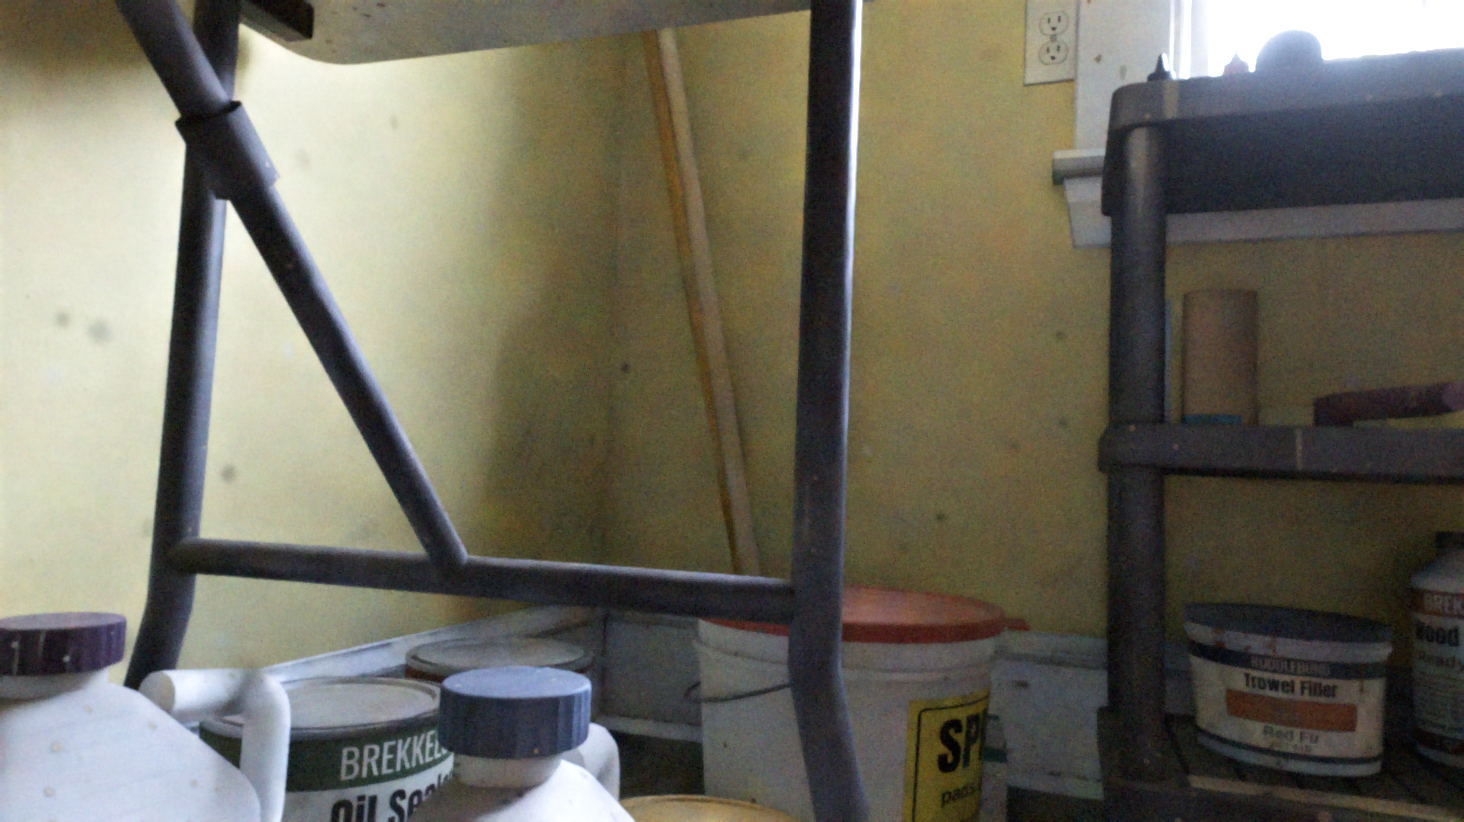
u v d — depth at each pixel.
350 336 0.438
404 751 0.648
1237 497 1.168
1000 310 1.277
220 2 0.614
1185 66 1.235
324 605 0.904
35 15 0.655
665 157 1.386
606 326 1.442
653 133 1.468
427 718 0.664
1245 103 0.873
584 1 0.700
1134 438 0.878
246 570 0.567
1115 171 1.035
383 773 0.637
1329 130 0.905
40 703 0.411
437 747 0.676
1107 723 1.073
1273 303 1.174
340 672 0.894
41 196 0.658
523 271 1.221
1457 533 1.002
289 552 0.559
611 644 1.395
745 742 0.776
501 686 0.325
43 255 0.659
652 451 1.424
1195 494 1.183
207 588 0.783
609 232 1.448
